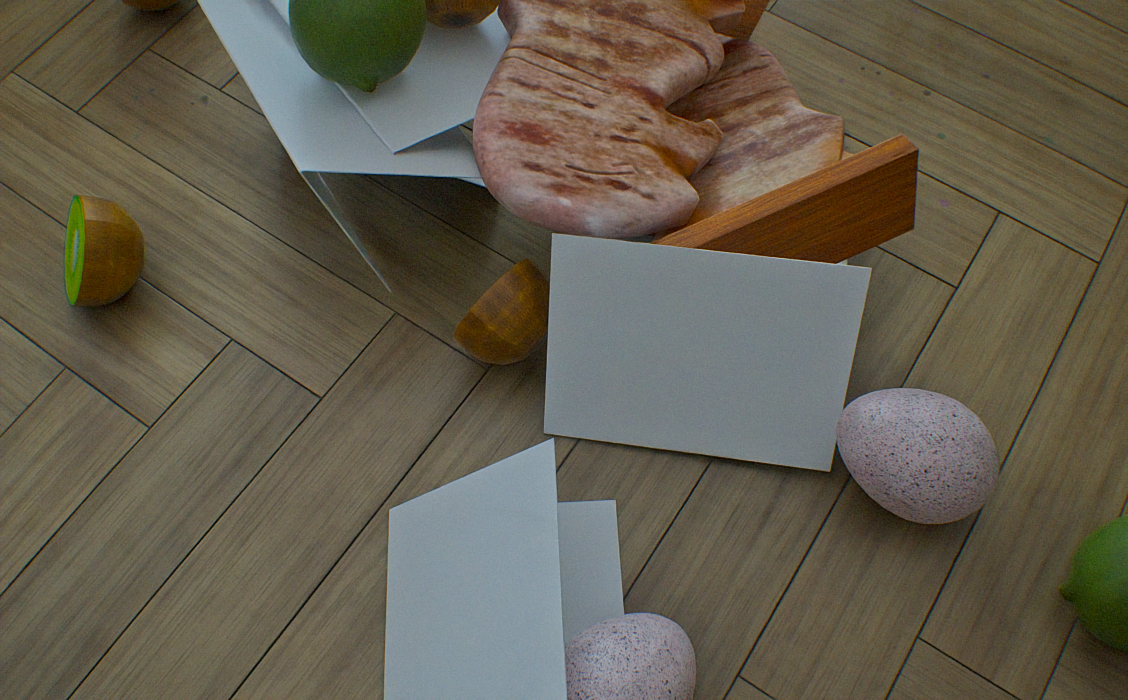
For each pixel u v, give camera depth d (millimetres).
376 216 597
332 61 488
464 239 590
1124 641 450
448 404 542
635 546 507
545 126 504
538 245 589
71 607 490
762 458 519
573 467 526
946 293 576
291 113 493
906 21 672
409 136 514
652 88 530
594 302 492
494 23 564
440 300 571
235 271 579
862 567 503
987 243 592
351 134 504
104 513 512
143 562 501
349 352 555
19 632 484
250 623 488
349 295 572
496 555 450
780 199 501
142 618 488
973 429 479
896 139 513
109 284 538
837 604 495
